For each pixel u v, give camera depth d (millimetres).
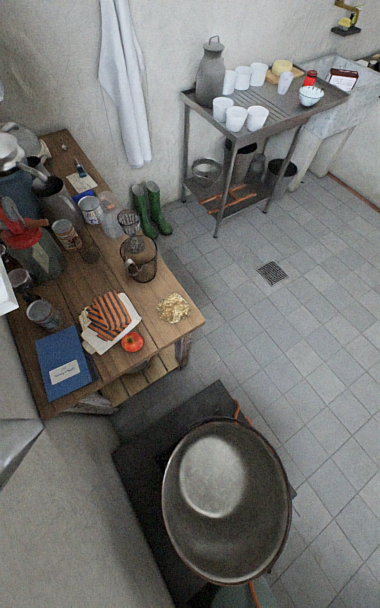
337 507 1298
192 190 2119
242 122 1377
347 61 1981
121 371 771
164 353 1438
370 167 2287
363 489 1337
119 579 661
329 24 1813
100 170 1708
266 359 1660
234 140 1376
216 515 943
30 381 749
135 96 1358
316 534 1244
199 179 1989
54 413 716
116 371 770
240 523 892
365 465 1390
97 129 1495
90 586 539
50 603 421
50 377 746
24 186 911
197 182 2170
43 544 475
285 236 2186
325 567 1188
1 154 784
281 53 1780
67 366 762
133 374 1377
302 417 1497
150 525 1018
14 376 701
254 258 2061
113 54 1198
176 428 1189
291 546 1220
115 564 681
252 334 1742
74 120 1393
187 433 836
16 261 956
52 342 797
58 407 717
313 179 2572
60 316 813
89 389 743
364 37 2092
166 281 931
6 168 815
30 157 1065
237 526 887
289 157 1820
